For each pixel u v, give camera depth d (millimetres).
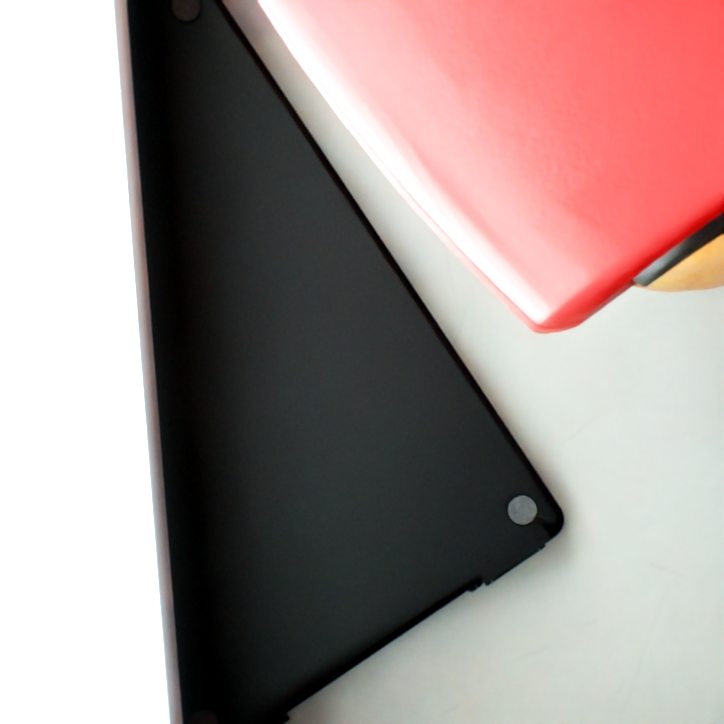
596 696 481
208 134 466
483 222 209
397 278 466
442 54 207
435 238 483
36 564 196
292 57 483
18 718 176
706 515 483
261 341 465
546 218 206
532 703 481
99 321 279
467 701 481
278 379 465
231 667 463
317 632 464
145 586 320
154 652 328
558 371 483
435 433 465
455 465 465
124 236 334
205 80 466
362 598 464
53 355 223
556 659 481
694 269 375
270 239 466
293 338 465
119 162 336
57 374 225
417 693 480
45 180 228
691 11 202
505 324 483
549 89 205
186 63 466
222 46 466
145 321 363
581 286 207
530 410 483
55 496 215
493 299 483
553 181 206
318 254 466
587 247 206
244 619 463
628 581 482
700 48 202
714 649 482
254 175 466
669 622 482
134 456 319
